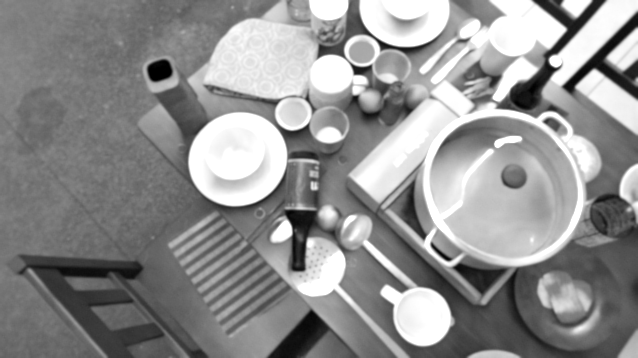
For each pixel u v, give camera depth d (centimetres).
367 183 88.3
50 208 173.9
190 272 122.6
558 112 101.6
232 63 105.2
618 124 134.1
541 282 91.9
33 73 189.4
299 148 100.5
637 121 182.8
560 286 91.3
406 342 89.5
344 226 88.8
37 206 174.1
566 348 87.2
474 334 89.9
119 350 82.4
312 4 98.7
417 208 83.9
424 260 93.8
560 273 92.2
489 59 100.2
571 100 103.4
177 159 99.9
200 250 124.2
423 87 99.1
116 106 185.2
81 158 179.3
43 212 173.5
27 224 172.2
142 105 185.3
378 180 88.5
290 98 101.3
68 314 79.4
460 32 107.8
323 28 101.2
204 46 192.6
